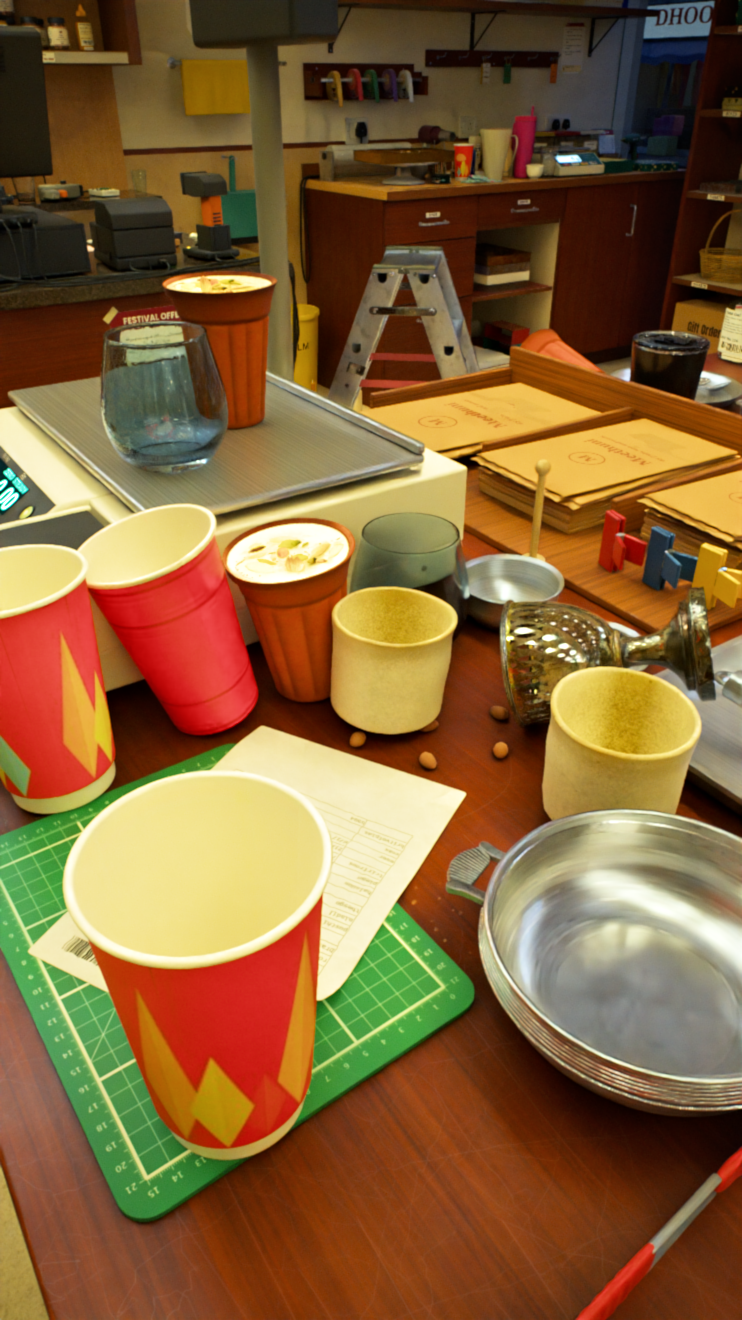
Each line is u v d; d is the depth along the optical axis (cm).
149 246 204.9
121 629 52.6
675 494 79.3
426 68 411.1
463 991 41.7
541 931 44.0
